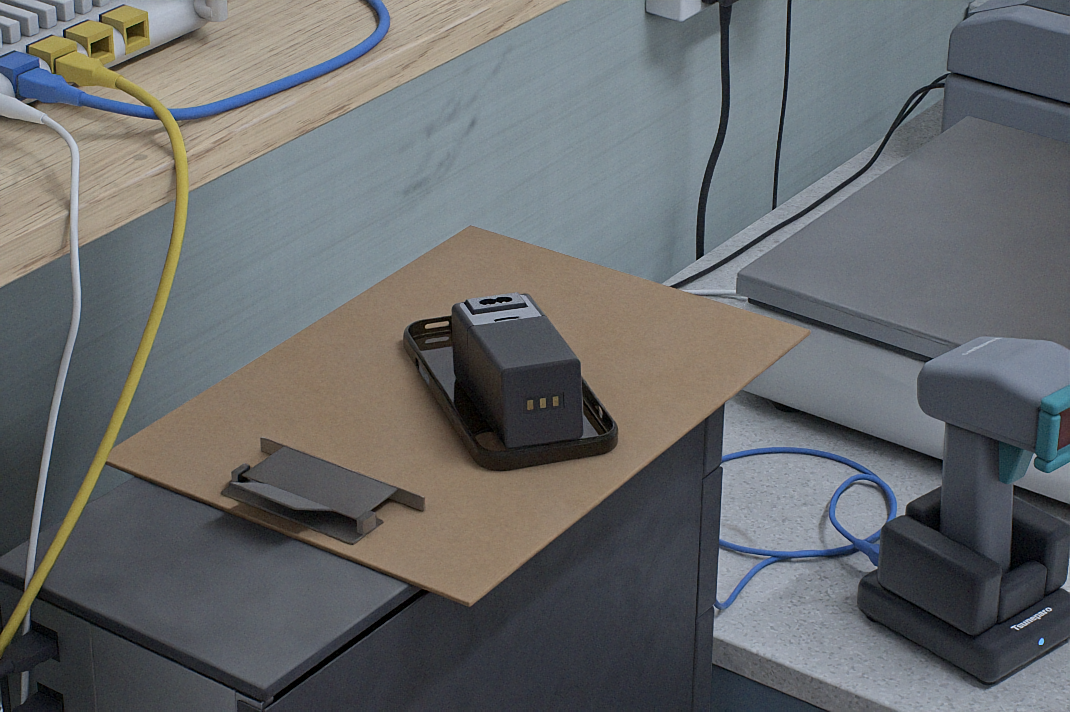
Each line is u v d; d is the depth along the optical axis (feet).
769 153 7.410
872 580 5.478
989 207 6.384
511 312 4.573
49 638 4.156
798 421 6.223
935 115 7.744
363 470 4.413
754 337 4.823
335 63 4.275
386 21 4.422
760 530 5.816
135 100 4.175
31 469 5.296
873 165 7.444
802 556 5.694
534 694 4.557
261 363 4.721
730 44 7.059
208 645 3.996
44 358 5.232
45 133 4.065
